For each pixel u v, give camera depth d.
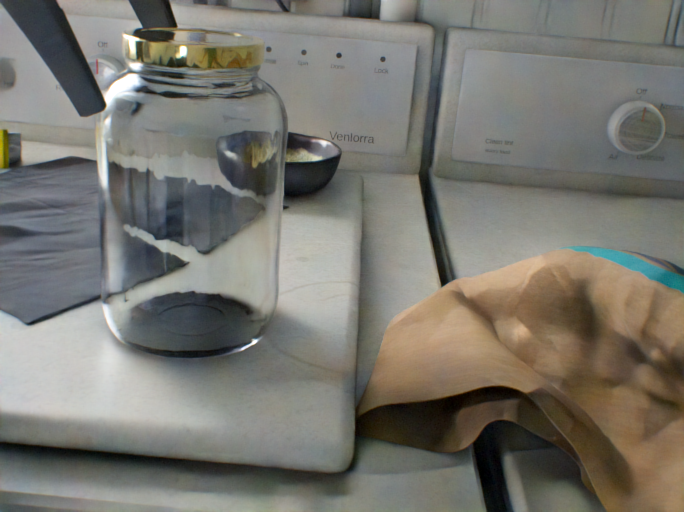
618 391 0.443
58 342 0.448
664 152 0.896
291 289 0.540
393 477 0.395
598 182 0.916
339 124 0.902
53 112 0.912
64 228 0.606
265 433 0.383
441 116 0.902
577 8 0.961
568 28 0.970
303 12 0.977
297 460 0.379
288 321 0.495
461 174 0.920
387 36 0.874
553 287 0.464
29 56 0.889
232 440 0.379
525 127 0.893
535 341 0.469
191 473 0.386
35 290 0.502
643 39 0.970
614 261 0.430
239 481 0.383
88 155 0.808
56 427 0.380
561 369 0.457
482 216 0.799
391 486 0.389
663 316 0.393
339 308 0.518
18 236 0.574
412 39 0.874
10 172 0.726
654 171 0.905
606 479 0.387
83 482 0.373
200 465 0.392
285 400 0.410
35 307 0.481
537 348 0.467
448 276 0.704
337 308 0.518
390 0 0.924
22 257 0.548
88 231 0.599
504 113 0.888
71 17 0.871
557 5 0.960
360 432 0.428
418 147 0.913
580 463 0.388
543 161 0.907
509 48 0.873
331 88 0.887
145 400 0.400
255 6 0.977
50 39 0.380
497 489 0.429
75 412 0.385
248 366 0.439
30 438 0.382
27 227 0.594
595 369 0.449
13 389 0.400
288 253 0.601
